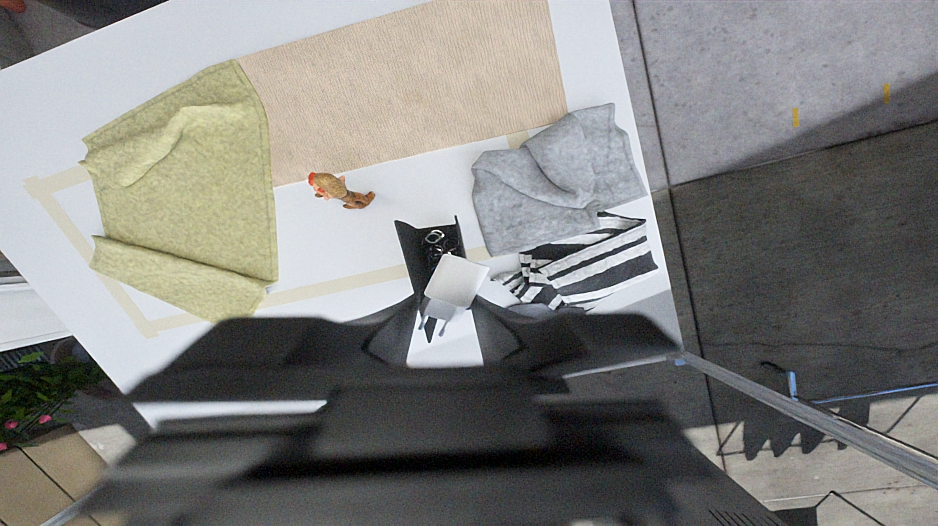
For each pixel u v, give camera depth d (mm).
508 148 295
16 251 364
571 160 266
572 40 265
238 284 351
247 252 342
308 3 269
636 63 859
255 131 298
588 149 283
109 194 331
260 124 296
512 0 257
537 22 260
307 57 279
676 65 855
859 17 798
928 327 1043
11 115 315
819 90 852
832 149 895
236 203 325
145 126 305
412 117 289
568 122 260
